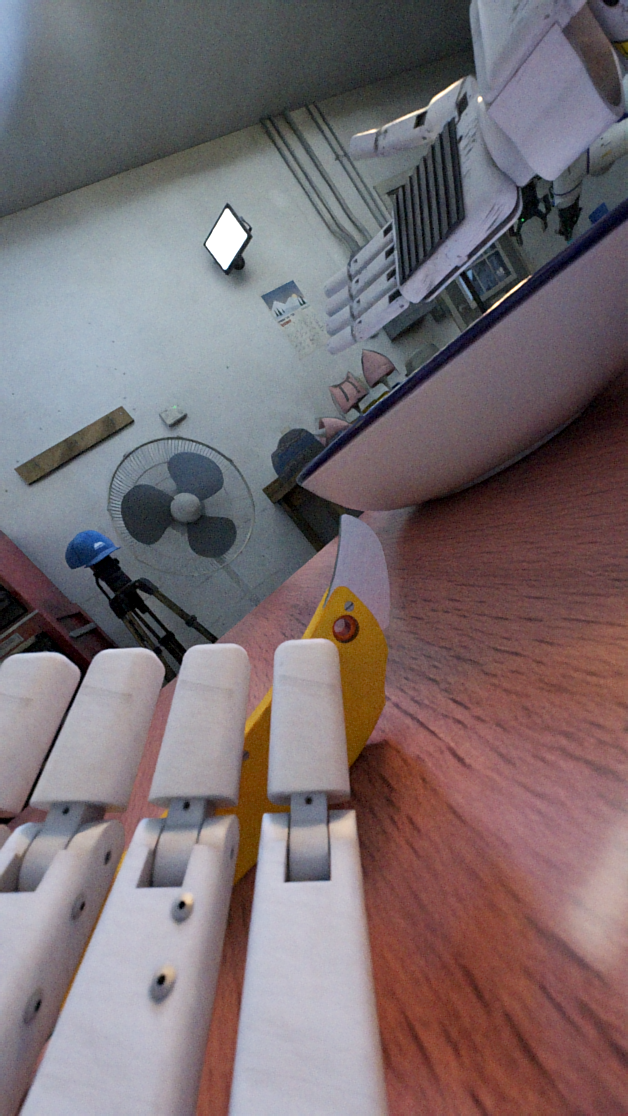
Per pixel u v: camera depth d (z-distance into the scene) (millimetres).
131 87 1581
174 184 1945
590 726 72
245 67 1821
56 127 1526
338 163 2302
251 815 97
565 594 107
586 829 59
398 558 232
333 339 336
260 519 2031
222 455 1220
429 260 250
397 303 286
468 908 60
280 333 2118
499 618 118
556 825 62
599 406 219
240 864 97
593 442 182
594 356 162
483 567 151
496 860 64
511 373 158
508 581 131
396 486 219
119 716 66
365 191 2364
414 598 170
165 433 1878
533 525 153
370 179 2381
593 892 52
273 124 2141
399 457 196
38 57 1319
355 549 105
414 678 121
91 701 68
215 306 1994
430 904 65
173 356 1907
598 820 59
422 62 2558
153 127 1776
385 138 285
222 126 2001
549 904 54
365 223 2353
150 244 1890
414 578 189
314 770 58
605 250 136
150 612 1631
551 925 52
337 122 2313
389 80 2471
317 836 53
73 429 1735
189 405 1925
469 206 220
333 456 209
